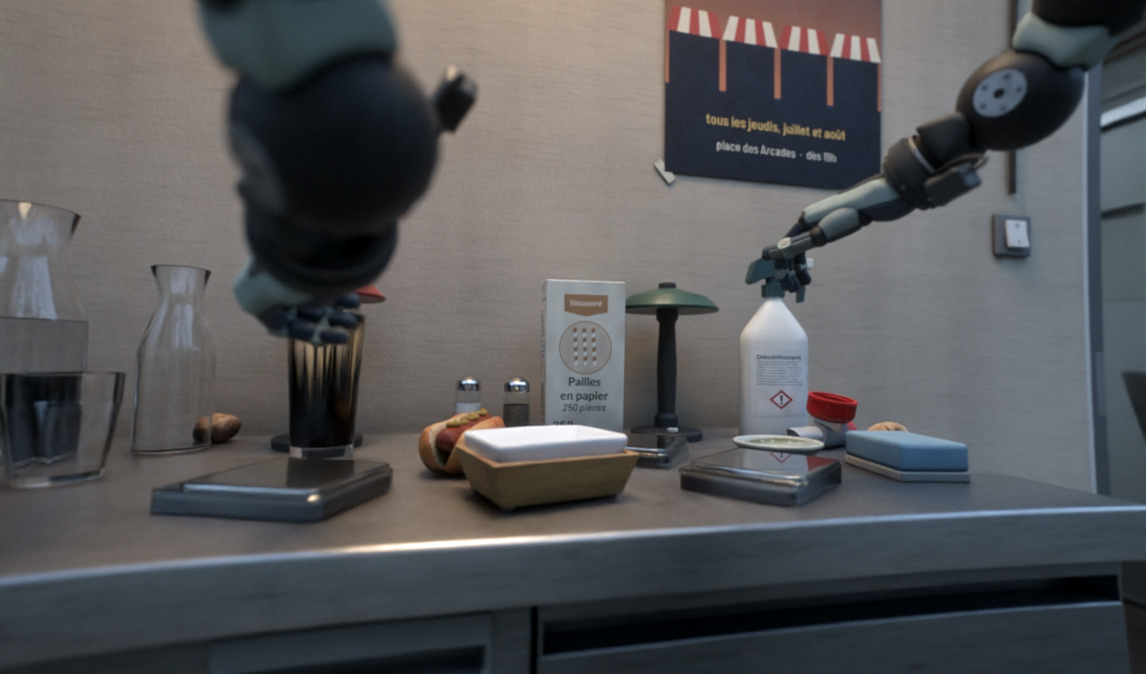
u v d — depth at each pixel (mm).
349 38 172
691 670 391
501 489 397
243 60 167
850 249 1001
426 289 825
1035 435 1079
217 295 760
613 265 895
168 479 497
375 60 183
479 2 863
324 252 266
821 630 416
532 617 393
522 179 866
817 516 405
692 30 943
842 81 1009
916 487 506
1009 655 454
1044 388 1089
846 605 452
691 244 928
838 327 988
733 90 958
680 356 915
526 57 876
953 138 422
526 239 864
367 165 181
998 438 1059
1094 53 380
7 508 410
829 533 396
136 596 297
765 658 404
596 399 737
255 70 165
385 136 181
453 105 280
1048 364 1094
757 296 953
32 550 324
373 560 325
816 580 393
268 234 224
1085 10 367
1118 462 2534
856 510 424
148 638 298
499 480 394
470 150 849
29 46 727
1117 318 2547
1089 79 1147
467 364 834
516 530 363
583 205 887
